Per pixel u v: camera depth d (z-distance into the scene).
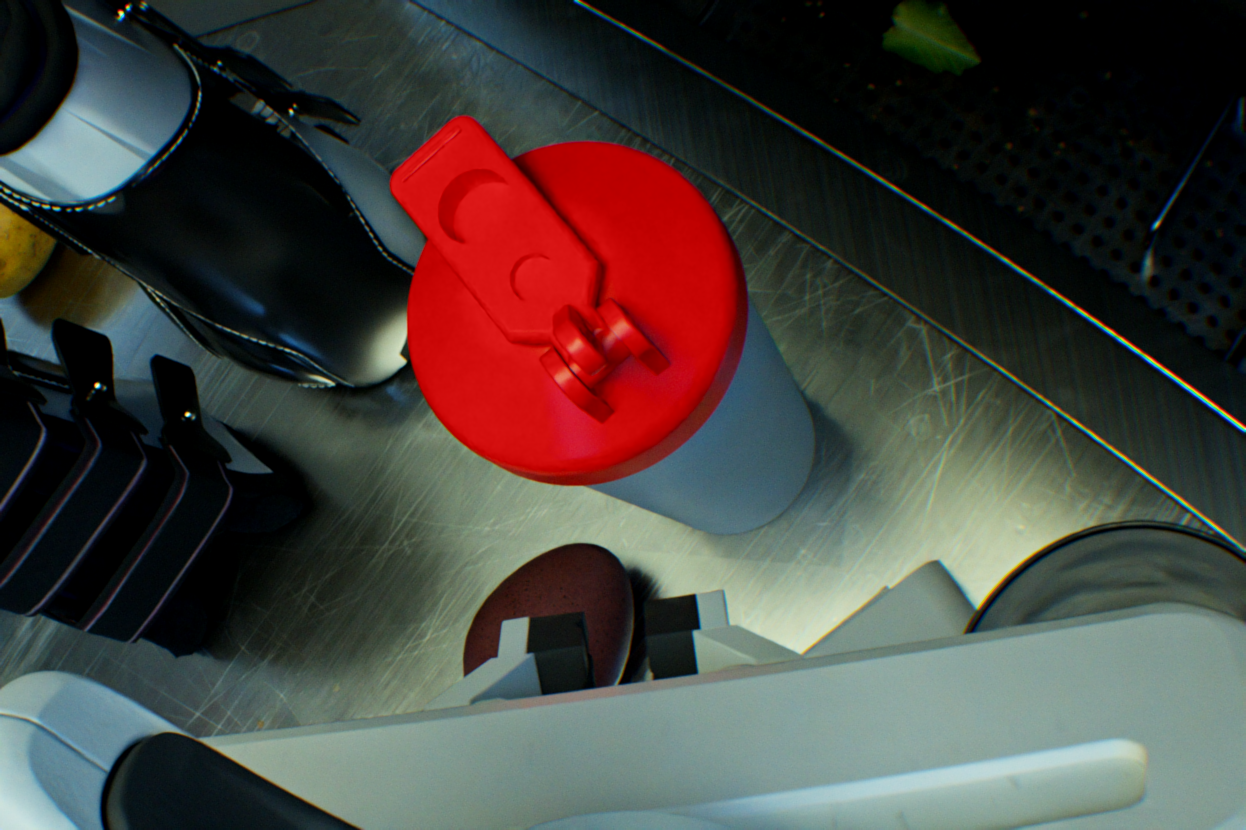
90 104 0.483
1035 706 0.207
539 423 0.447
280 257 0.590
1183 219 0.720
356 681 0.680
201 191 0.538
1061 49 0.761
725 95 0.647
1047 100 0.762
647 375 0.435
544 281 0.432
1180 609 0.220
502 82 0.696
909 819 0.196
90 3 0.518
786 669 0.234
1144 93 0.737
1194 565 0.393
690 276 0.434
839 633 0.559
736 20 0.847
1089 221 0.743
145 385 0.666
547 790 0.219
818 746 0.213
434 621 0.668
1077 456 0.558
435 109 0.709
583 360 0.394
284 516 0.689
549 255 0.429
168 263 0.561
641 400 0.436
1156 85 0.734
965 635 0.231
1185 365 0.546
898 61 0.882
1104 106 0.747
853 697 0.222
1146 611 0.222
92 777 0.125
